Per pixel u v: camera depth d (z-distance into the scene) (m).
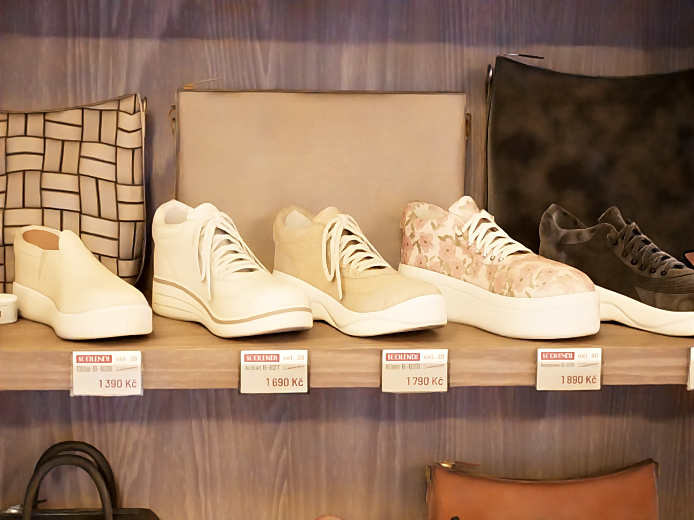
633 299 1.622
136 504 1.908
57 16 1.825
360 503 1.940
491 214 1.826
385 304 1.512
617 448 1.968
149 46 1.841
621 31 1.902
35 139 1.741
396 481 1.941
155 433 1.900
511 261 1.574
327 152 1.767
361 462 1.933
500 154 1.795
